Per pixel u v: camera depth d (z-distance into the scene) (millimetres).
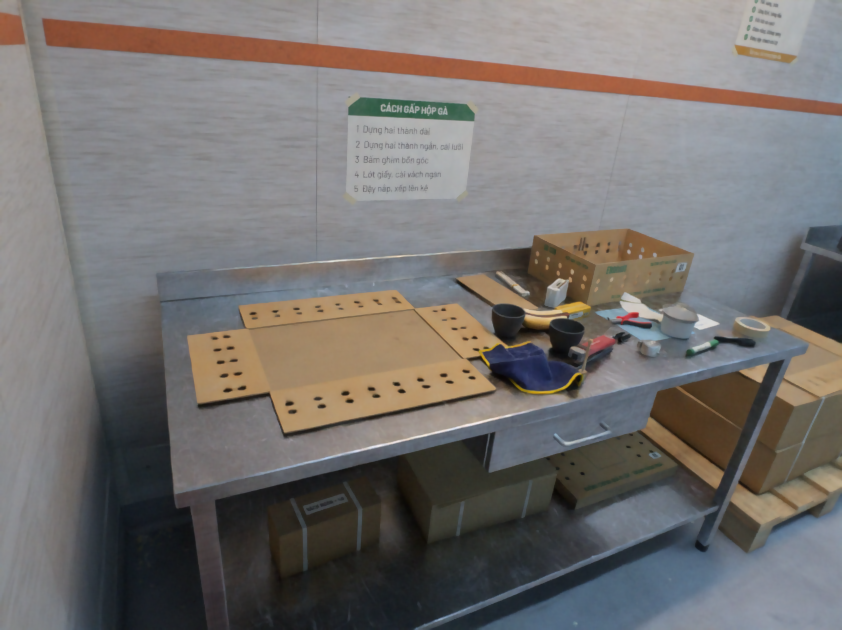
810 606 1728
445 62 1575
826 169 2650
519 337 1421
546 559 1550
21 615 696
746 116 2235
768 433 1928
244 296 1502
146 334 1524
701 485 1901
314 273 1585
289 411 1039
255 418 1010
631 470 1877
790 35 2151
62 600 901
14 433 767
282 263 1615
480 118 1702
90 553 1176
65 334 1208
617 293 1697
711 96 2098
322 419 1013
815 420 1948
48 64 1178
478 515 1599
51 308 1100
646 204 2190
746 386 1992
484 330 1423
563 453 1937
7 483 711
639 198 2158
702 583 1779
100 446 1492
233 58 1333
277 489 1707
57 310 1154
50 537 881
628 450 1979
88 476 1268
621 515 1735
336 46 1427
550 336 1360
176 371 1130
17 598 690
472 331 1411
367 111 1535
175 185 1397
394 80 1533
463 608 1385
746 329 1562
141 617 1503
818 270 3023
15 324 837
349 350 1269
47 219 1159
